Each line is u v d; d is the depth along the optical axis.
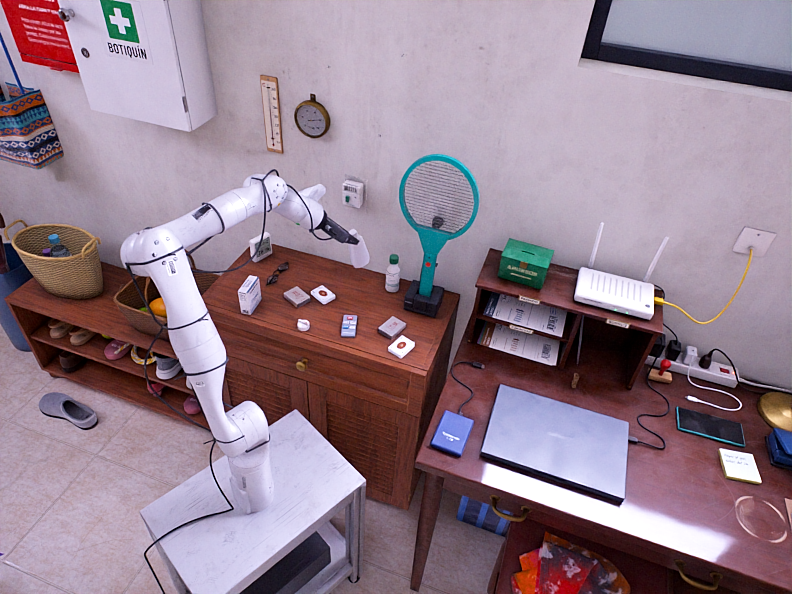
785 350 1.518
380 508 2.049
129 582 1.816
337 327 1.630
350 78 1.475
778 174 1.263
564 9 1.211
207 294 1.708
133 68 1.520
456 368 1.561
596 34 1.277
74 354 2.402
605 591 1.397
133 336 2.013
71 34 1.522
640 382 1.556
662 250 1.420
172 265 1.082
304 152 1.666
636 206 1.419
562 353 1.577
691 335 1.590
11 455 2.135
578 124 1.347
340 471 1.495
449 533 1.992
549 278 1.519
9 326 2.416
